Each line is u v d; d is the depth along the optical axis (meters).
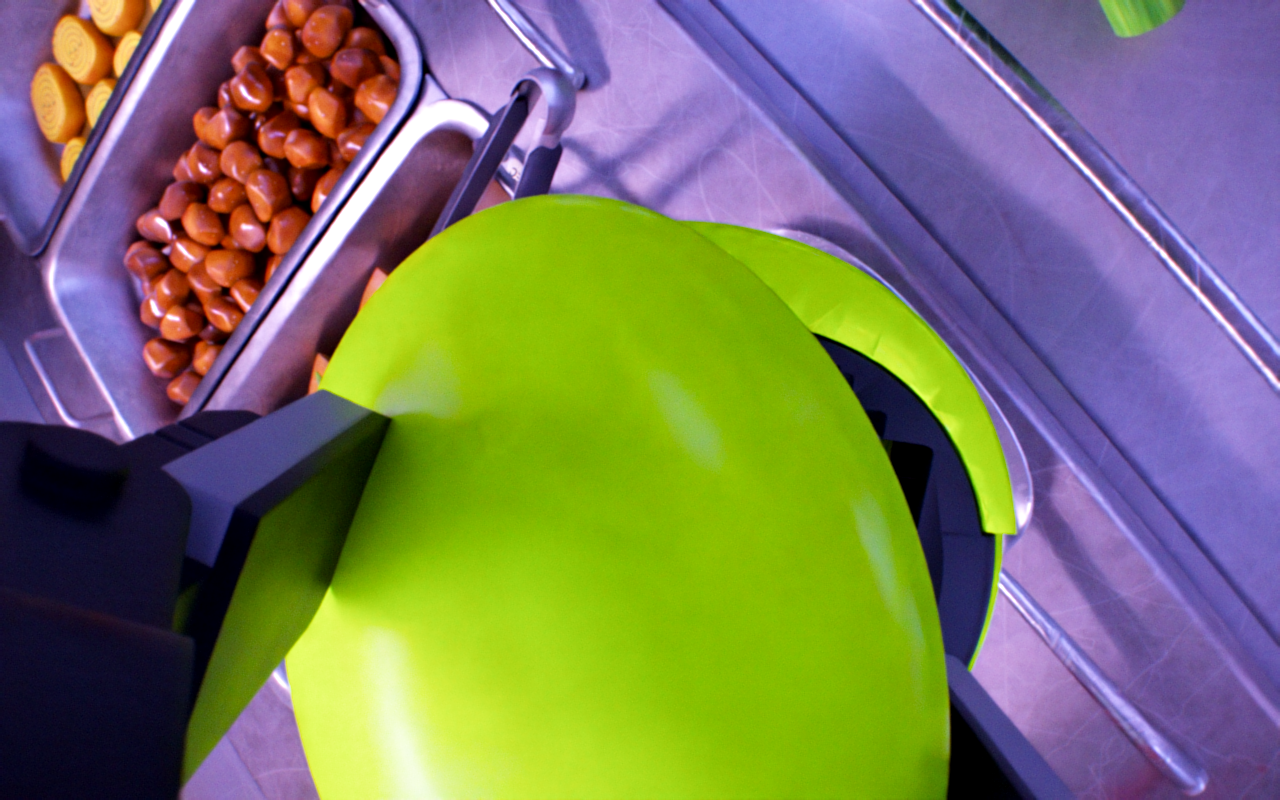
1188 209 0.363
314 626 0.094
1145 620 0.340
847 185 0.404
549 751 0.071
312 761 0.101
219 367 0.549
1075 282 0.387
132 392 0.619
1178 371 0.372
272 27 0.532
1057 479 0.350
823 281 0.114
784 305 0.072
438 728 0.078
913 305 0.368
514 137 0.386
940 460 0.119
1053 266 0.390
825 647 0.063
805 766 0.063
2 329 0.670
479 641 0.075
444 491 0.079
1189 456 0.373
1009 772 0.064
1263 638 0.368
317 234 0.501
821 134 0.431
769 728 0.063
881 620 0.063
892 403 0.117
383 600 0.084
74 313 0.627
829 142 0.430
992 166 0.396
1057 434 0.358
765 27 0.434
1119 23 0.346
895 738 0.062
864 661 0.063
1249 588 0.367
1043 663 0.360
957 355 0.362
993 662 0.369
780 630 0.064
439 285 0.088
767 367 0.069
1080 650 0.332
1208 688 0.332
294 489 0.058
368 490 0.087
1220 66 0.350
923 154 0.409
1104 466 0.391
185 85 0.576
